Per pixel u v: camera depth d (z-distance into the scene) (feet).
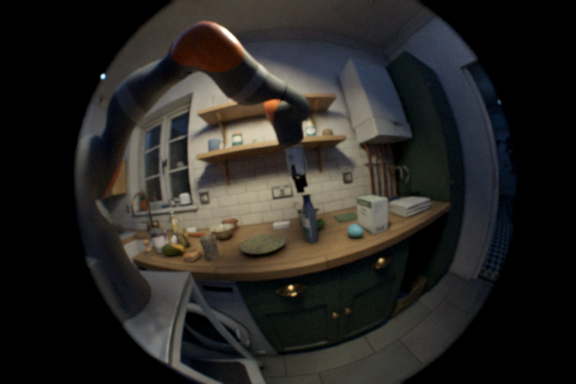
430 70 1.903
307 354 1.639
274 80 1.139
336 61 3.491
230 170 3.229
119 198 2.525
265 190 3.360
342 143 3.559
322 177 3.518
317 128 3.479
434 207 2.049
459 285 1.396
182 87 2.869
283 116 1.486
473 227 1.680
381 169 3.748
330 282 1.574
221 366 0.648
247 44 3.071
